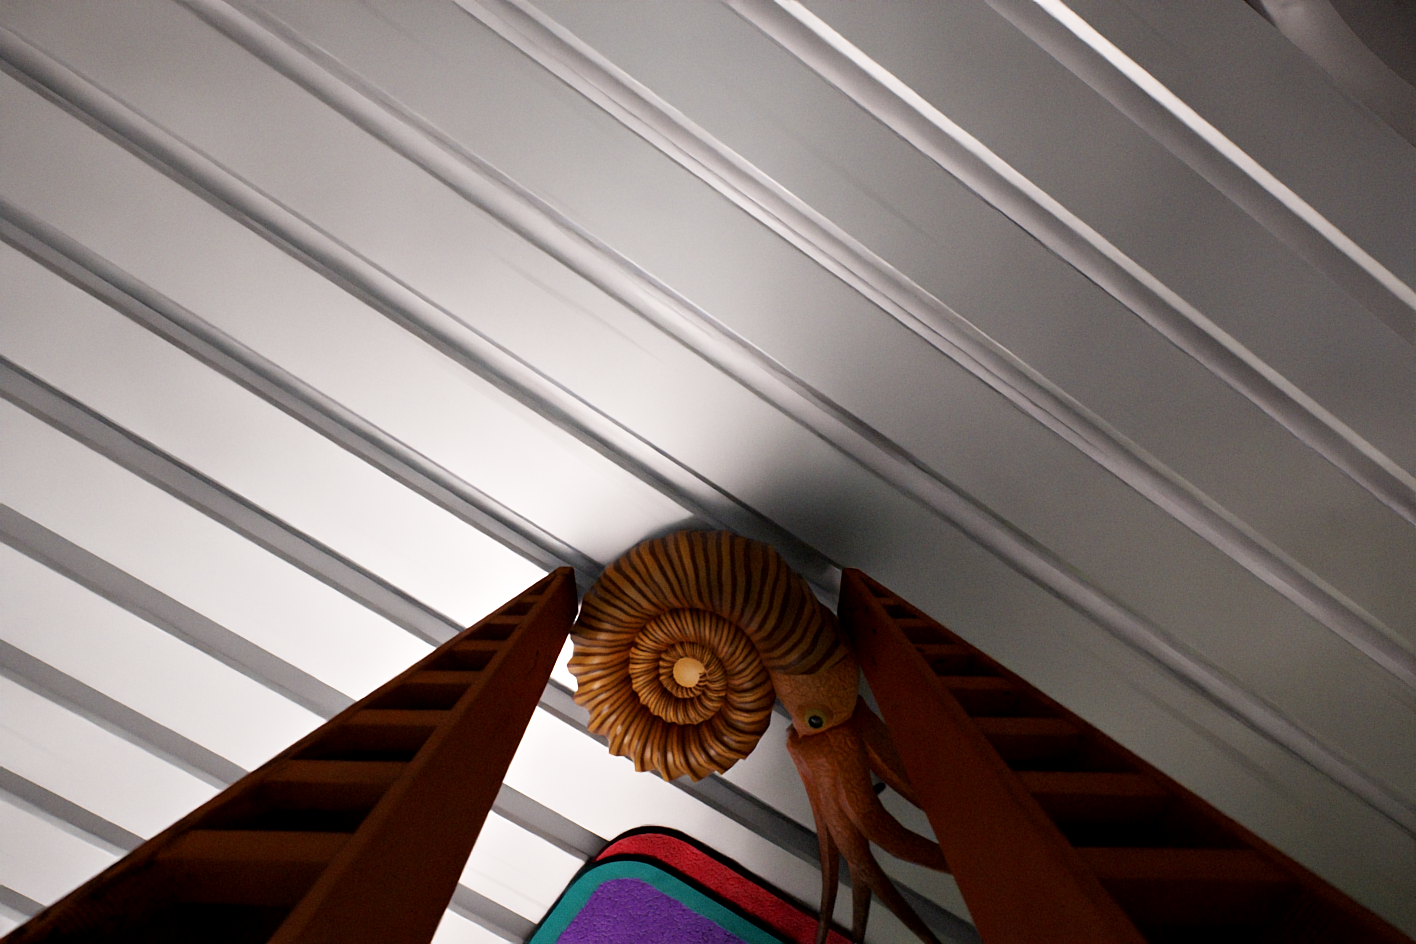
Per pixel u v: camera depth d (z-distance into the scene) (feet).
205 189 0.408
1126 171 0.383
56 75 0.394
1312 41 0.966
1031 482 0.415
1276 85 0.376
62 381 0.389
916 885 0.466
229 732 0.432
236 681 0.426
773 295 0.390
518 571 0.417
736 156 0.377
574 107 0.369
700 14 0.362
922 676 0.247
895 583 0.425
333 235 0.378
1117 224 0.388
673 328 0.430
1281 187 0.388
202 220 0.375
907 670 0.264
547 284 0.386
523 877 0.457
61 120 0.364
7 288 0.379
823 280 0.390
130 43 0.358
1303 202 0.389
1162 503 0.460
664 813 0.451
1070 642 0.436
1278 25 0.974
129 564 0.410
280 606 0.417
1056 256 0.392
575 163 0.374
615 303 0.389
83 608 0.414
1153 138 0.380
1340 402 0.411
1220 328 0.401
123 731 0.434
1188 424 0.411
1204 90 0.376
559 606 0.358
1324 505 0.423
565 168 0.375
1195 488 0.419
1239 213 0.389
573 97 0.368
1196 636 0.437
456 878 0.211
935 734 0.231
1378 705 0.450
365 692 0.429
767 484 0.411
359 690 0.429
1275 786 0.459
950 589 0.427
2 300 0.380
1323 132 0.382
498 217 0.381
